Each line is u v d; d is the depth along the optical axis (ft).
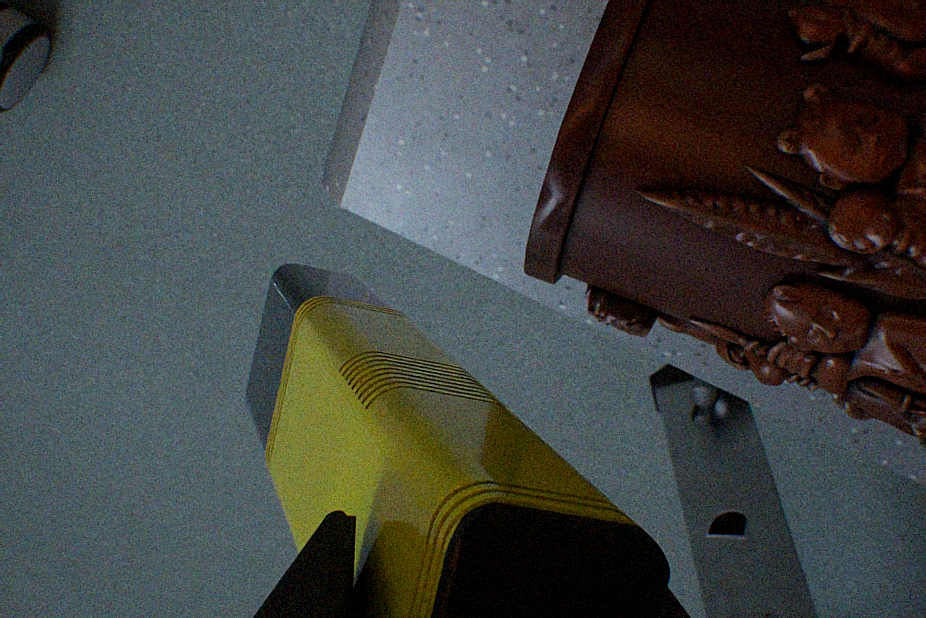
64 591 7.304
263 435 0.778
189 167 5.401
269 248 5.498
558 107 1.271
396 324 0.702
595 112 0.942
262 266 5.564
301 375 0.690
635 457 5.476
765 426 5.180
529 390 5.464
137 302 5.914
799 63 0.941
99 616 7.326
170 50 5.118
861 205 0.912
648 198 0.951
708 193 0.943
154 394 6.205
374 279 5.408
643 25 0.953
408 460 0.466
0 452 6.816
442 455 0.452
